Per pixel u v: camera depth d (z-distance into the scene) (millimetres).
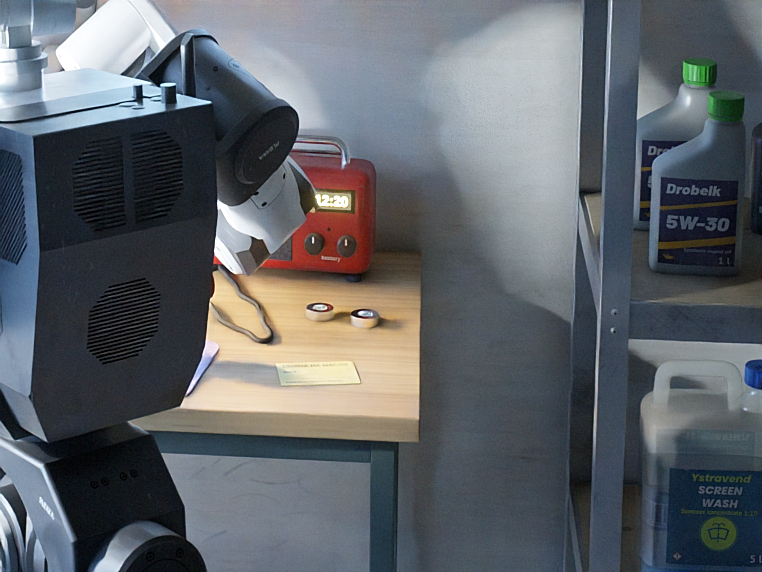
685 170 2560
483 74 2940
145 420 2471
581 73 2864
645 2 2889
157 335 1939
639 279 2576
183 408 2462
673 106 2739
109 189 1997
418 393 2495
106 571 1898
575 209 2921
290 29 2965
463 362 3031
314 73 2974
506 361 3021
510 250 2987
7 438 2024
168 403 1976
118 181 1867
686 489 2639
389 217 3002
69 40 2380
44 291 1846
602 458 2539
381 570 2501
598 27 2882
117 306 1899
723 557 2652
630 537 2845
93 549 1923
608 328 2505
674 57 2899
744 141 2549
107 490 1957
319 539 3118
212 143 1919
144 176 1881
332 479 3095
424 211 2993
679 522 2649
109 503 1949
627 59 2436
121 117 1872
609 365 2514
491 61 2935
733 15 2876
